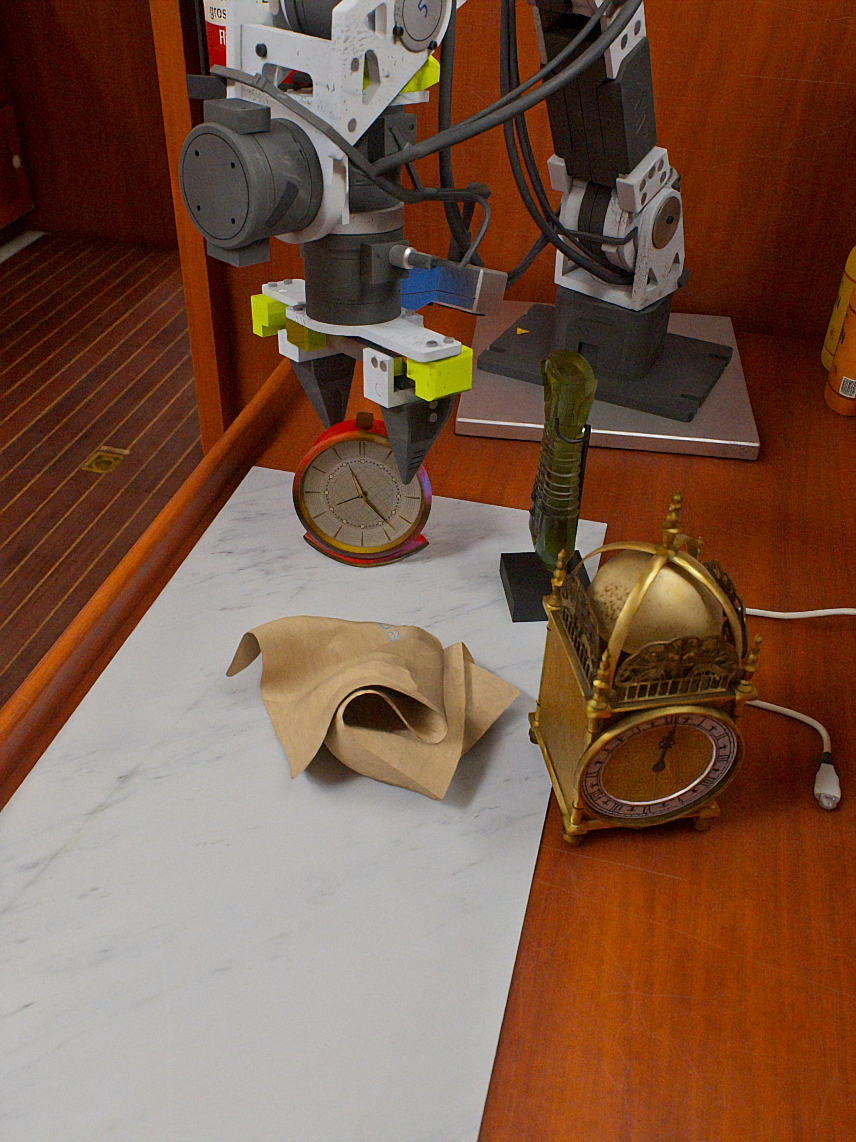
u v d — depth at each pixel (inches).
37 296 114.77
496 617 25.27
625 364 32.71
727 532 28.37
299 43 19.58
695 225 36.65
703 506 29.33
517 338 35.23
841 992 17.86
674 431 31.34
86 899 18.87
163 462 89.04
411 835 20.15
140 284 117.94
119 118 118.61
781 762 21.92
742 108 34.14
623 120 27.26
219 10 32.74
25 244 126.40
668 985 17.89
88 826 20.13
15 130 120.73
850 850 20.20
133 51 113.78
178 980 17.68
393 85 20.09
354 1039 16.95
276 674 22.49
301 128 20.32
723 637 17.29
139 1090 16.23
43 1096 16.12
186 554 27.04
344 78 19.10
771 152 34.69
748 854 20.07
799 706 23.23
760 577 26.85
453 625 25.00
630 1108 16.25
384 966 17.97
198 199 20.34
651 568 17.37
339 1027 17.10
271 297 25.48
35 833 19.98
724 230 36.51
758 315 37.95
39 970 17.76
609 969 18.10
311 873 19.42
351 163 21.08
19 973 17.71
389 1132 15.82
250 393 45.39
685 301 38.31
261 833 20.10
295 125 20.31
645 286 31.31
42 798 20.64
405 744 20.25
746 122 34.35
